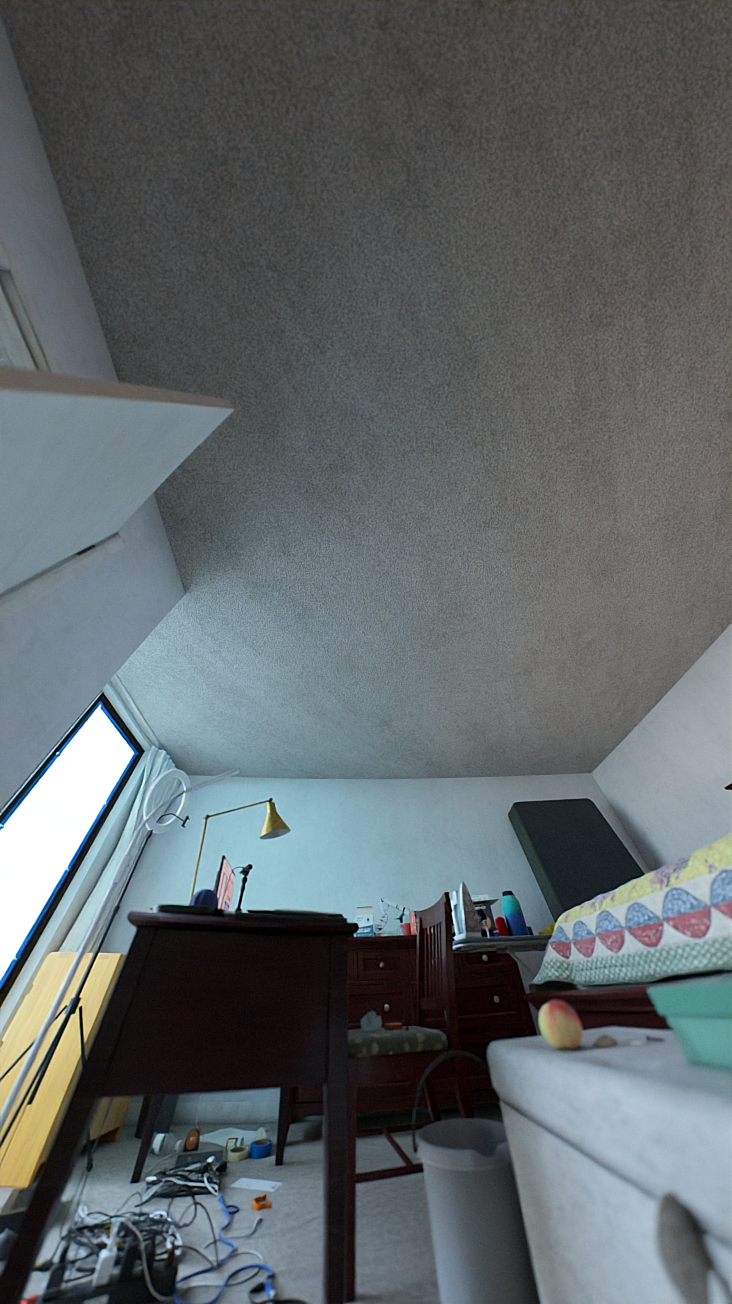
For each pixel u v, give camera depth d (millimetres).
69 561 1079
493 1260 538
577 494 1639
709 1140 259
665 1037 562
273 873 2719
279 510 1663
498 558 1885
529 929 1805
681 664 2534
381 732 2975
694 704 2526
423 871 2808
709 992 363
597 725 3062
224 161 896
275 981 818
